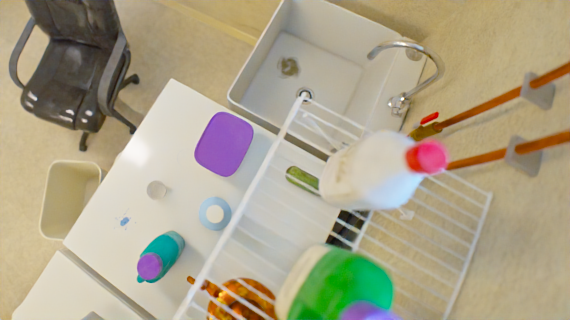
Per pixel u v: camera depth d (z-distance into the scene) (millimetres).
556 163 412
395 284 668
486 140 618
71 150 2174
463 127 729
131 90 2263
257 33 2088
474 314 422
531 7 645
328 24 1415
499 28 757
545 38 557
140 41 2392
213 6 2112
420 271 611
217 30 2329
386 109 1130
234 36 2285
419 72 1157
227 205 843
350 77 1503
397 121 1109
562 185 383
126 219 1034
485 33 822
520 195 457
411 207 781
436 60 828
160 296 940
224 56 2249
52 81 1794
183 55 2299
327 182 512
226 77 2192
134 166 1093
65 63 1828
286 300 450
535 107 513
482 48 805
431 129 776
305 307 404
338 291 349
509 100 542
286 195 989
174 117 1133
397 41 874
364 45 1386
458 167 601
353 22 1317
